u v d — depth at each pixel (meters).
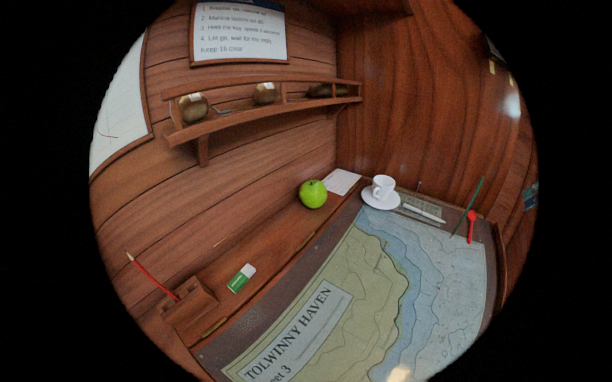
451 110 0.313
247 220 0.357
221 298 0.225
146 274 0.117
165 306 0.143
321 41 0.364
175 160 0.197
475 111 0.266
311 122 0.449
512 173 0.581
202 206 0.256
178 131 0.125
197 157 0.213
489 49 0.111
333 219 0.403
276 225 0.392
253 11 0.186
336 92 0.371
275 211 0.432
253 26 0.205
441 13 0.172
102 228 0.085
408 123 0.409
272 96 0.251
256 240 0.351
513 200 0.607
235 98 0.249
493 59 0.132
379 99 0.429
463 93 0.269
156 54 0.107
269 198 0.399
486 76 0.194
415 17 0.233
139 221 0.157
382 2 0.223
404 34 0.285
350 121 0.524
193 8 0.100
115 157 0.104
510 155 0.224
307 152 0.474
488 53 0.129
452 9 0.130
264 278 0.270
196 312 0.175
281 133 0.369
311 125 0.451
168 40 0.110
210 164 0.250
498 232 0.246
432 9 0.181
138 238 0.155
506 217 0.675
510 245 0.605
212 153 0.248
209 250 0.286
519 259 0.369
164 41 0.105
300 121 0.409
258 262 0.301
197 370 0.080
